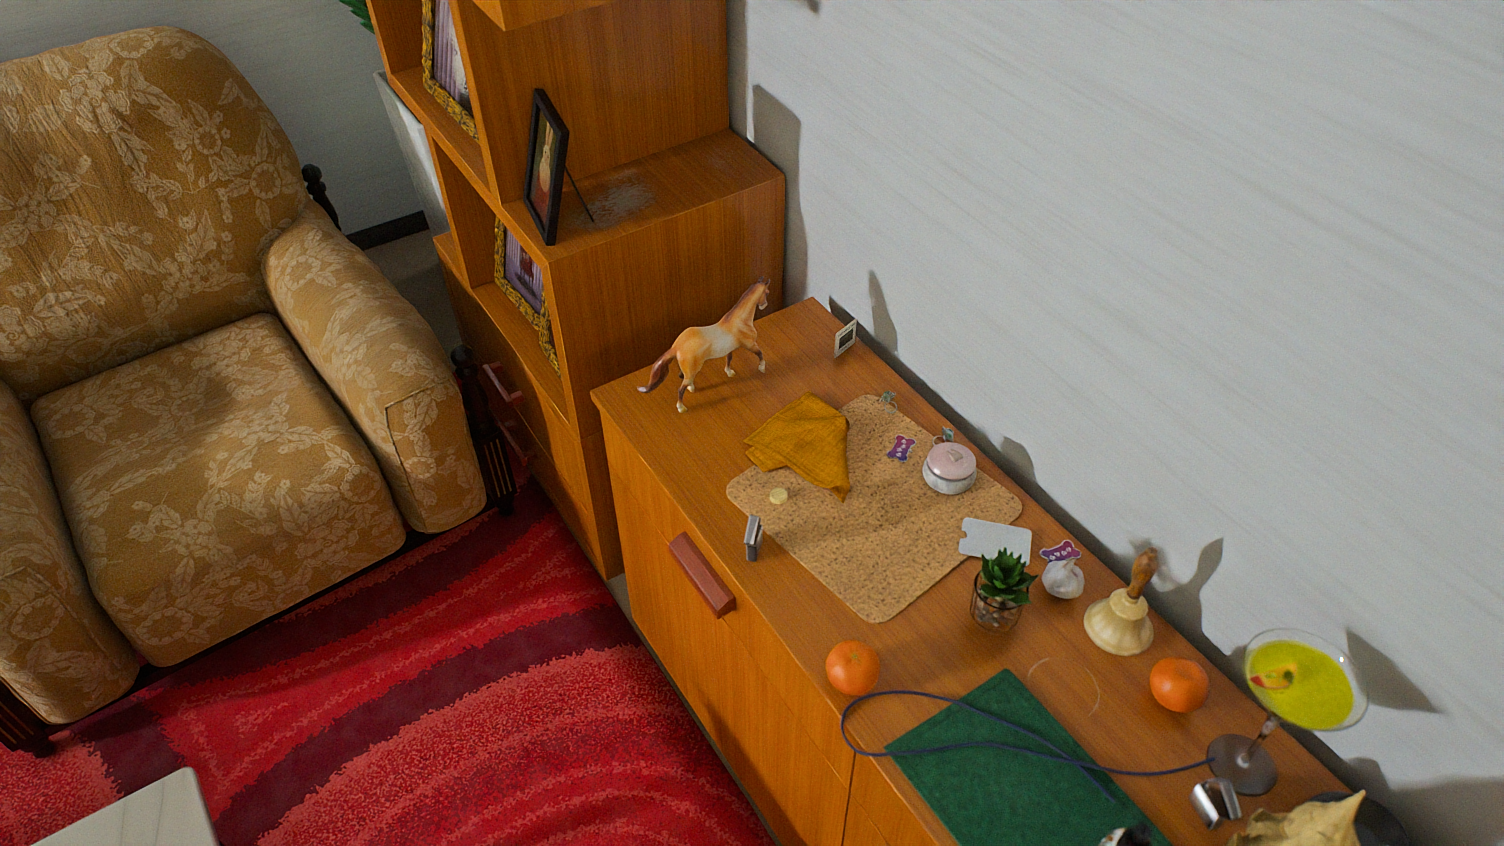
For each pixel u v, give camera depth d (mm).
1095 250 1189
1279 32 903
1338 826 942
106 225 2039
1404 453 962
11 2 2195
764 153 1757
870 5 1360
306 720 1955
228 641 2007
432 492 2008
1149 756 1175
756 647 1411
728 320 1511
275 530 1845
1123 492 1316
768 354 1646
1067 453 1380
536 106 1537
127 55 2047
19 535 1655
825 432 1496
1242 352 1071
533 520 2280
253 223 2178
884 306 1624
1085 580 1341
